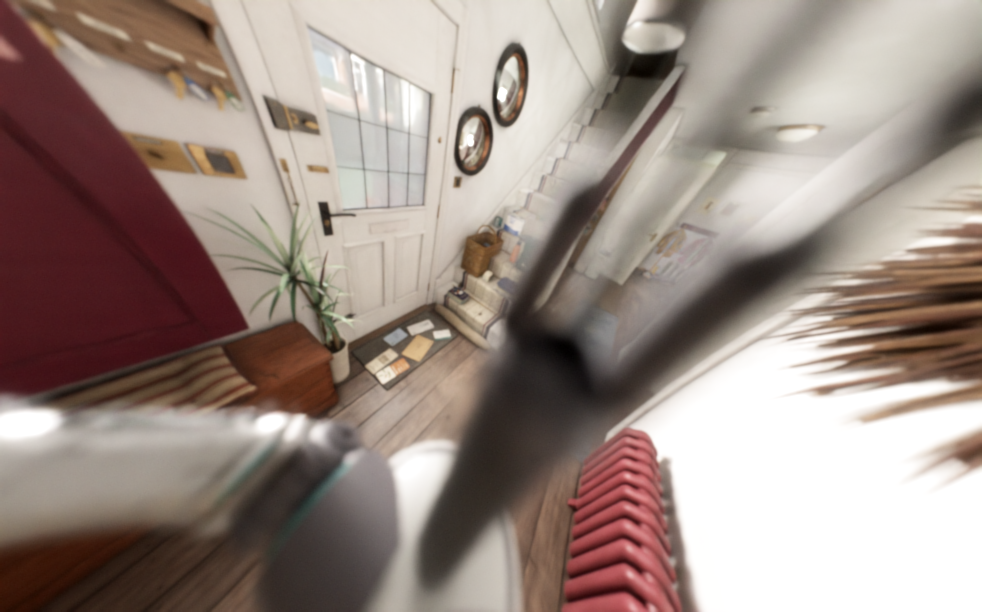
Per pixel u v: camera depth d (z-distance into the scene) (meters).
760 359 1.001
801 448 0.753
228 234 0.950
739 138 3.587
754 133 3.254
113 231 0.610
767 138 3.373
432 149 1.449
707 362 0.059
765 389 0.916
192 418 0.264
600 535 0.950
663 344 0.062
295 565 0.242
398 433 1.377
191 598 0.953
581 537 1.058
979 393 0.575
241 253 1.003
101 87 0.706
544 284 0.073
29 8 0.639
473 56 1.388
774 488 0.755
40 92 0.508
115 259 0.631
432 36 1.172
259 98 0.840
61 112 0.522
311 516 0.256
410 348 1.850
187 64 0.745
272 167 0.941
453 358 1.895
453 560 0.179
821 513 0.671
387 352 1.766
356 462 0.294
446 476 0.152
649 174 3.543
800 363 0.825
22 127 0.513
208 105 0.797
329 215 1.124
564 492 1.389
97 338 0.685
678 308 0.058
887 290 0.682
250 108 0.848
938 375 0.545
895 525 0.599
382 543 0.251
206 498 0.250
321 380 1.241
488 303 2.271
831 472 0.690
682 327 0.058
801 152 3.801
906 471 0.620
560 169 0.059
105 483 0.233
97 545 0.944
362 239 1.379
